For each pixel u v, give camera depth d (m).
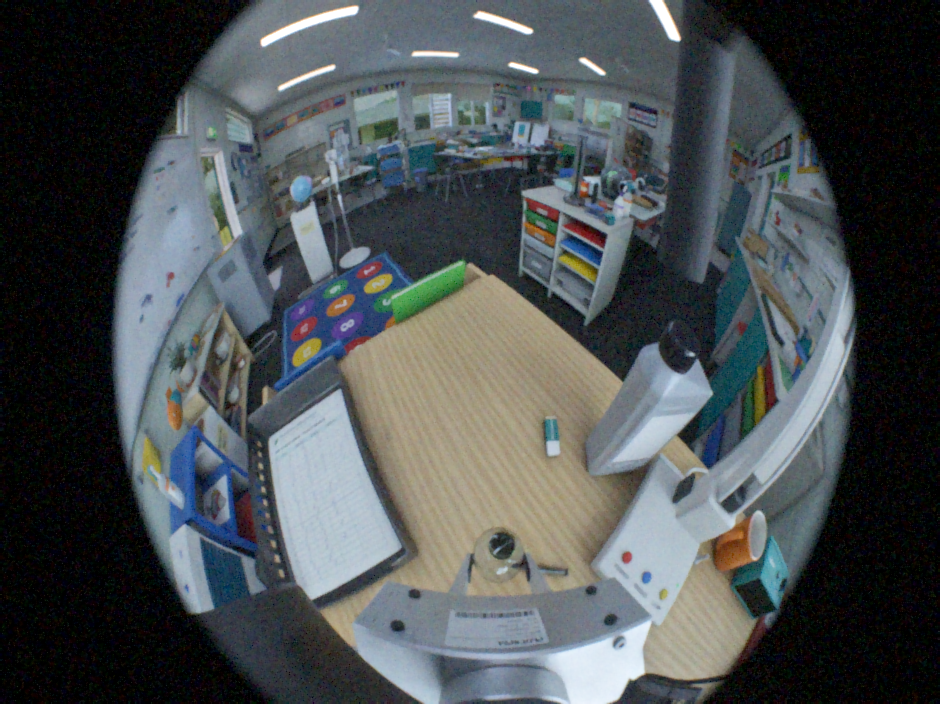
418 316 0.557
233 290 1.210
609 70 3.076
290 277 2.292
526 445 0.361
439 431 0.378
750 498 0.094
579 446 0.353
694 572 0.172
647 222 1.399
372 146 4.915
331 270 2.189
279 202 3.891
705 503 0.146
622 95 4.103
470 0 1.247
